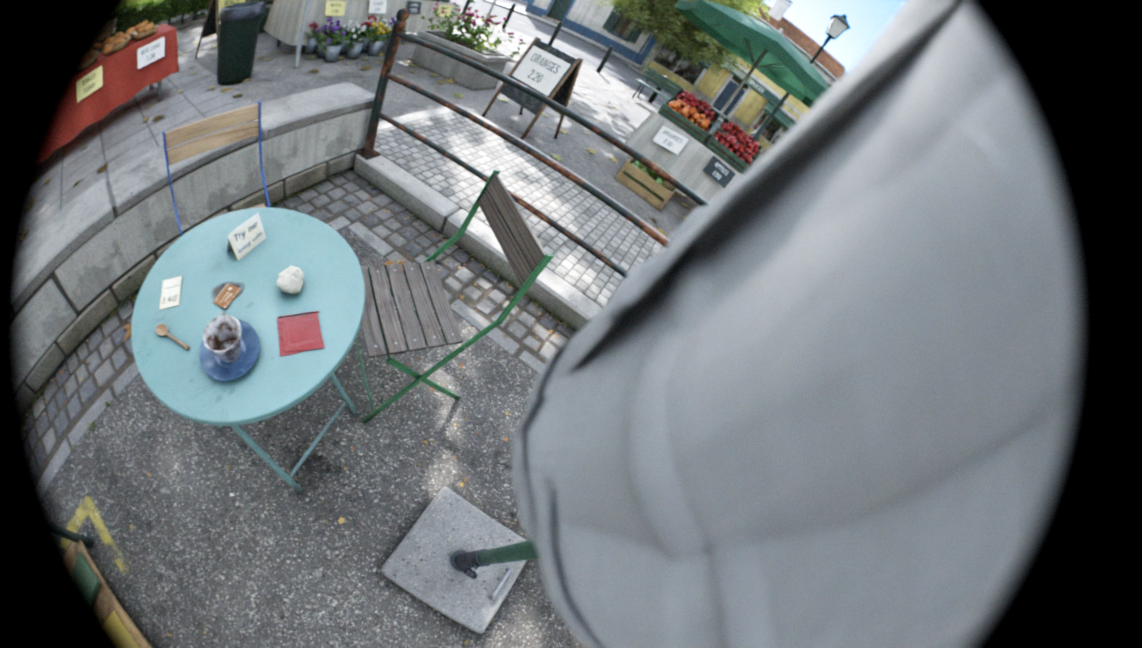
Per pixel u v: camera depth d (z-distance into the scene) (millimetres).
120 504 536
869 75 86
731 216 170
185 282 547
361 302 743
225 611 595
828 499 74
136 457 678
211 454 886
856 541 65
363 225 1838
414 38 1434
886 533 58
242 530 808
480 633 921
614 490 141
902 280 60
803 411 80
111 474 563
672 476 115
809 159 128
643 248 2659
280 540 863
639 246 2651
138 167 783
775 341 93
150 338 444
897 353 59
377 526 1058
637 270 196
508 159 2663
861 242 75
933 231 54
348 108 1658
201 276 577
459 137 2598
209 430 927
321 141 1664
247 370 526
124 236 775
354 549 973
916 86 64
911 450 55
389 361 1015
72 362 592
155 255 1014
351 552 962
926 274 53
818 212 102
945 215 50
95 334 735
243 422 495
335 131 1707
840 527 71
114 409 689
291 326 631
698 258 181
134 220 798
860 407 66
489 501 1288
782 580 81
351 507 1056
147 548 531
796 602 75
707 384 112
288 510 939
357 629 801
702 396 113
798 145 133
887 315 62
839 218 89
